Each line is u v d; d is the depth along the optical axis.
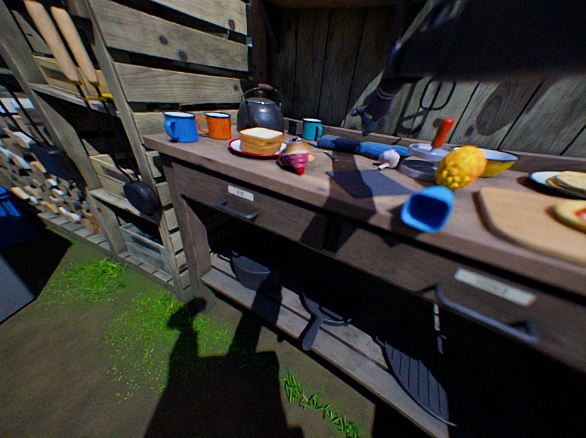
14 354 1.019
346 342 0.845
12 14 0.881
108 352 1.017
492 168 0.640
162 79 0.767
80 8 0.615
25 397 0.912
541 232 0.398
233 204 0.674
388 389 0.744
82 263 1.399
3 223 1.442
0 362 0.999
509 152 0.693
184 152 0.658
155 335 1.072
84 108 1.056
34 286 1.268
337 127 0.951
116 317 1.137
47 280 1.299
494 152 0.721
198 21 1.111
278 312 0.911
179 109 0.921
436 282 0.466
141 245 1.213
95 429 0.841
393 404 0.718
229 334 1.086
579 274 0.353
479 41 0.240
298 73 0.951
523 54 0.187
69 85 0.870
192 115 0.730
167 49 0.759
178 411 0.871
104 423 0.851
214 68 1.303
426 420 0.701
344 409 0.906
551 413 0.869
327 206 0.498
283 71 0.978
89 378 0.948
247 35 1.008
